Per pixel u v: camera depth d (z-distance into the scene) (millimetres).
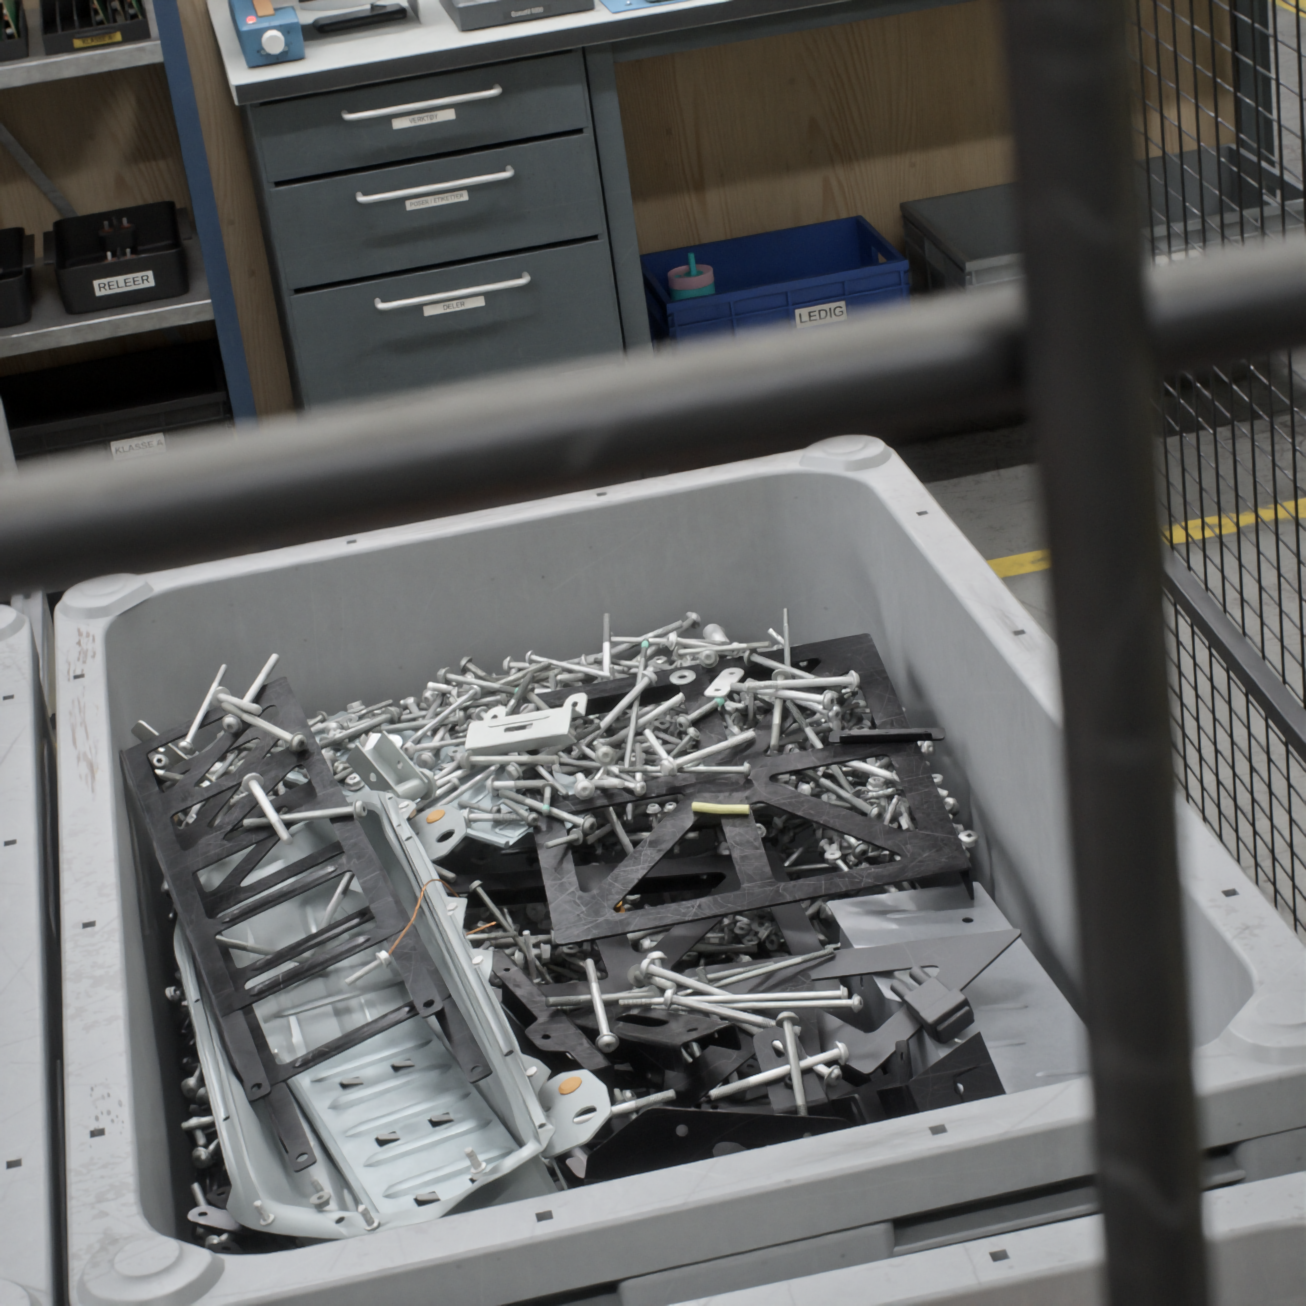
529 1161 1813
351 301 4374
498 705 2771
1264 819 3741
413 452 67
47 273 4858
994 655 2422
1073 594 68
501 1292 1751
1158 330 69
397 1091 2179
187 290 4637
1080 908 72
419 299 4353
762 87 5096
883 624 2823
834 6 4363
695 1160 2111
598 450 67
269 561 2791
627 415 67
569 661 2848
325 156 4286
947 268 4921
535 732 2613
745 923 2637
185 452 67
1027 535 4679
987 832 2558
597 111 4347
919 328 68
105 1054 1999
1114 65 64
